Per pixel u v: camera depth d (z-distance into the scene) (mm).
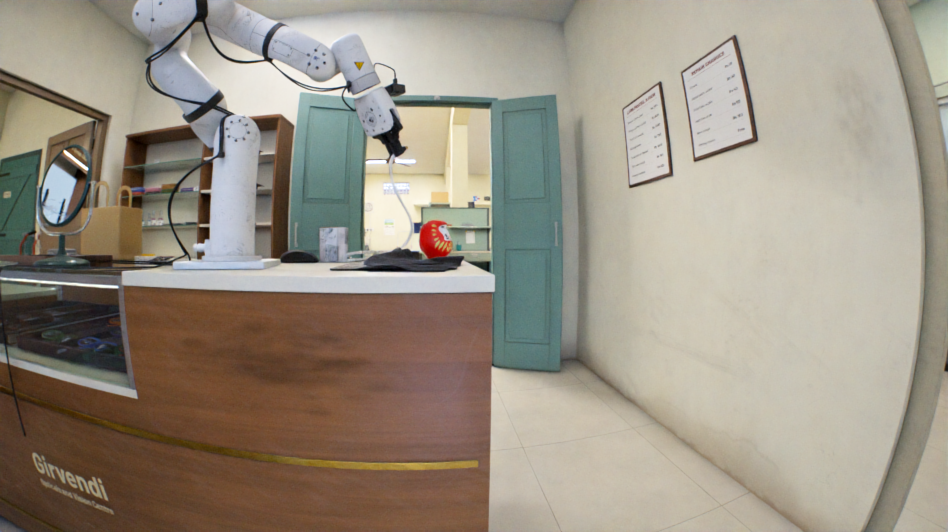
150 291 379
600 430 1343
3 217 1712
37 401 328
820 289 631
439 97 2287
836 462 487
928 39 941
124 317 372
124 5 1442
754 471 750
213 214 508
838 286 575
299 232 1991
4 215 1715
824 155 603
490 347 437
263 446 398
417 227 8241
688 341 1201
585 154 2228
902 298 399
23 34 850
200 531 375
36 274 341
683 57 1137
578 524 786
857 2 402
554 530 773
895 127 395
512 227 2245
